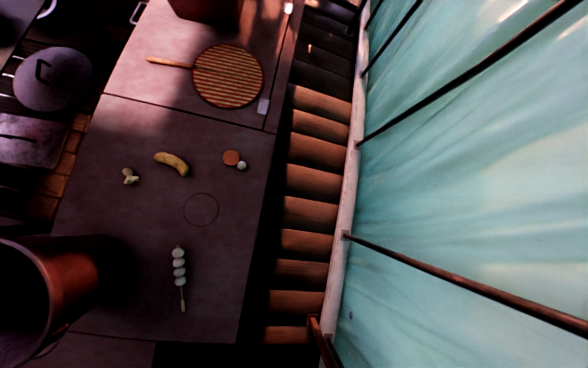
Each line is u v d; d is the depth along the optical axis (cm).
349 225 81.3
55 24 50.8
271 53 55.6
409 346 42.1
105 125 40.8
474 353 26.3
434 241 41.4
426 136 52.0
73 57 50.2
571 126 20.6
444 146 44.9
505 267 25.9
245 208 47.0
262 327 70.2
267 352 57.9
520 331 21.5
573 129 20.3
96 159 39.4
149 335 37.3
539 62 24.4
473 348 26.6
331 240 83.2
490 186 31.2
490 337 25.0
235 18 49.5
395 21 86.1
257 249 74.2
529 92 26.7
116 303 36.5
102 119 40.8
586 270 16.7
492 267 27.9
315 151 87.4
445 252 39.0
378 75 98.3
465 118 38.8
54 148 46.3
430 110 52.9
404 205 58.1
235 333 42.0
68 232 35.9
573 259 18.7
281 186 80.6
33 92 45.8
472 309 29.3
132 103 43.1
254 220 47.2
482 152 35.1
